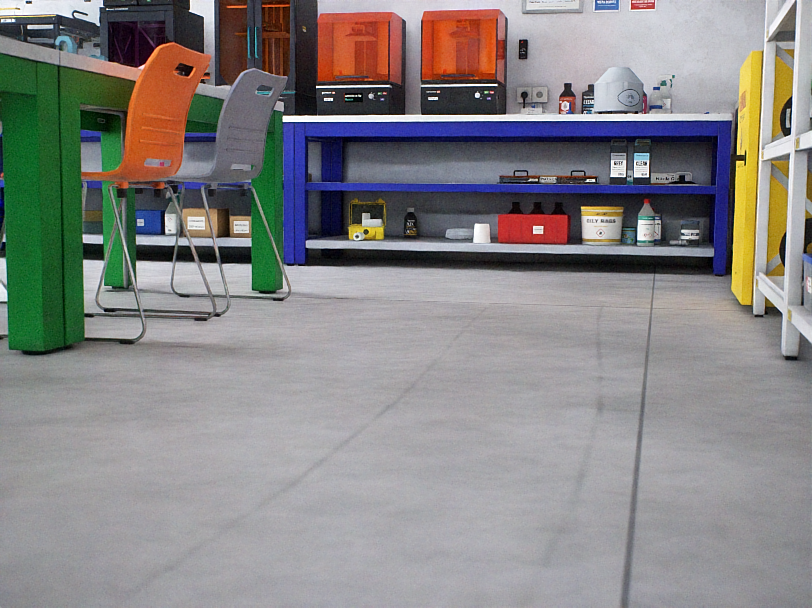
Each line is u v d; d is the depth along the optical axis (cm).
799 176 284.5
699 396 237.7
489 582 124.3
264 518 147.5
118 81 318.9
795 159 284.3
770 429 205.4
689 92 638.6
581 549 136.0
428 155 670.6
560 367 274.6
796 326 269.1
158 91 317.7
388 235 680.8
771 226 390.3
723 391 243.9
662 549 136.3
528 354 295.7
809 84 281.8
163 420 208.4
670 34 637.6
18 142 280.1
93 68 303.5
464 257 675.2
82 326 303.1
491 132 586.6
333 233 683.1
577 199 654.4
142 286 484.0
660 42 639.2
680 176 586.1
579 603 118.3
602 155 648.8
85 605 116.4
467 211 669.0
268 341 315.9
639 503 156.2
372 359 284.6
